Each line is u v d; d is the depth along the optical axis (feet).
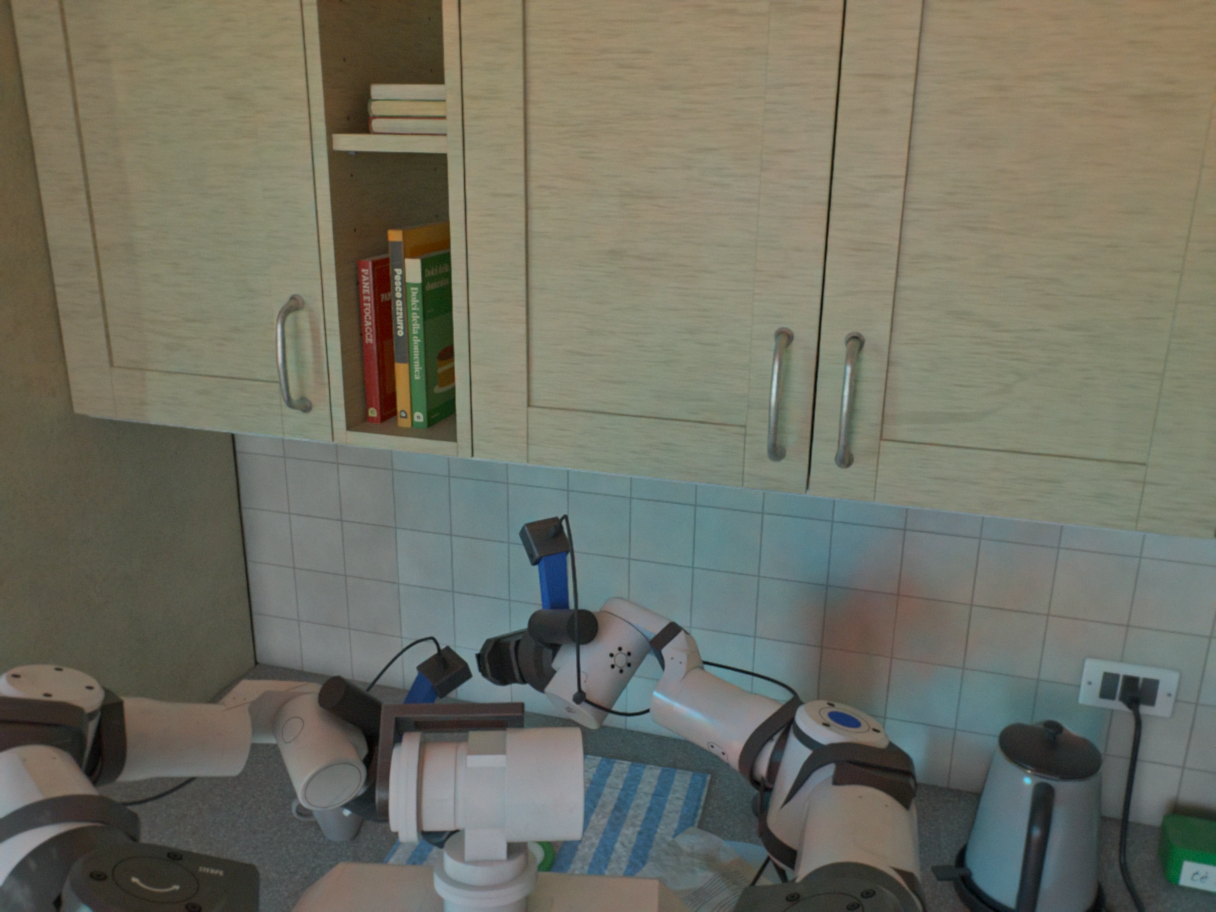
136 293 4.389
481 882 2.013
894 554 4.848
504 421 4.026
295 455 5.679
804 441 3.698
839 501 4.851
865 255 3.453
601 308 3.804
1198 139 3.104
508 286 3.858
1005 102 3.225
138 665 5.225
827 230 3.607
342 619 5.912
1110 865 4.597
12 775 2.414
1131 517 3.448
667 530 5.153
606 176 3.657
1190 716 4.664
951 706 4.984
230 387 4.357
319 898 2.130
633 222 3.677
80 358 4.544
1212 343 3.227
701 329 3.717
